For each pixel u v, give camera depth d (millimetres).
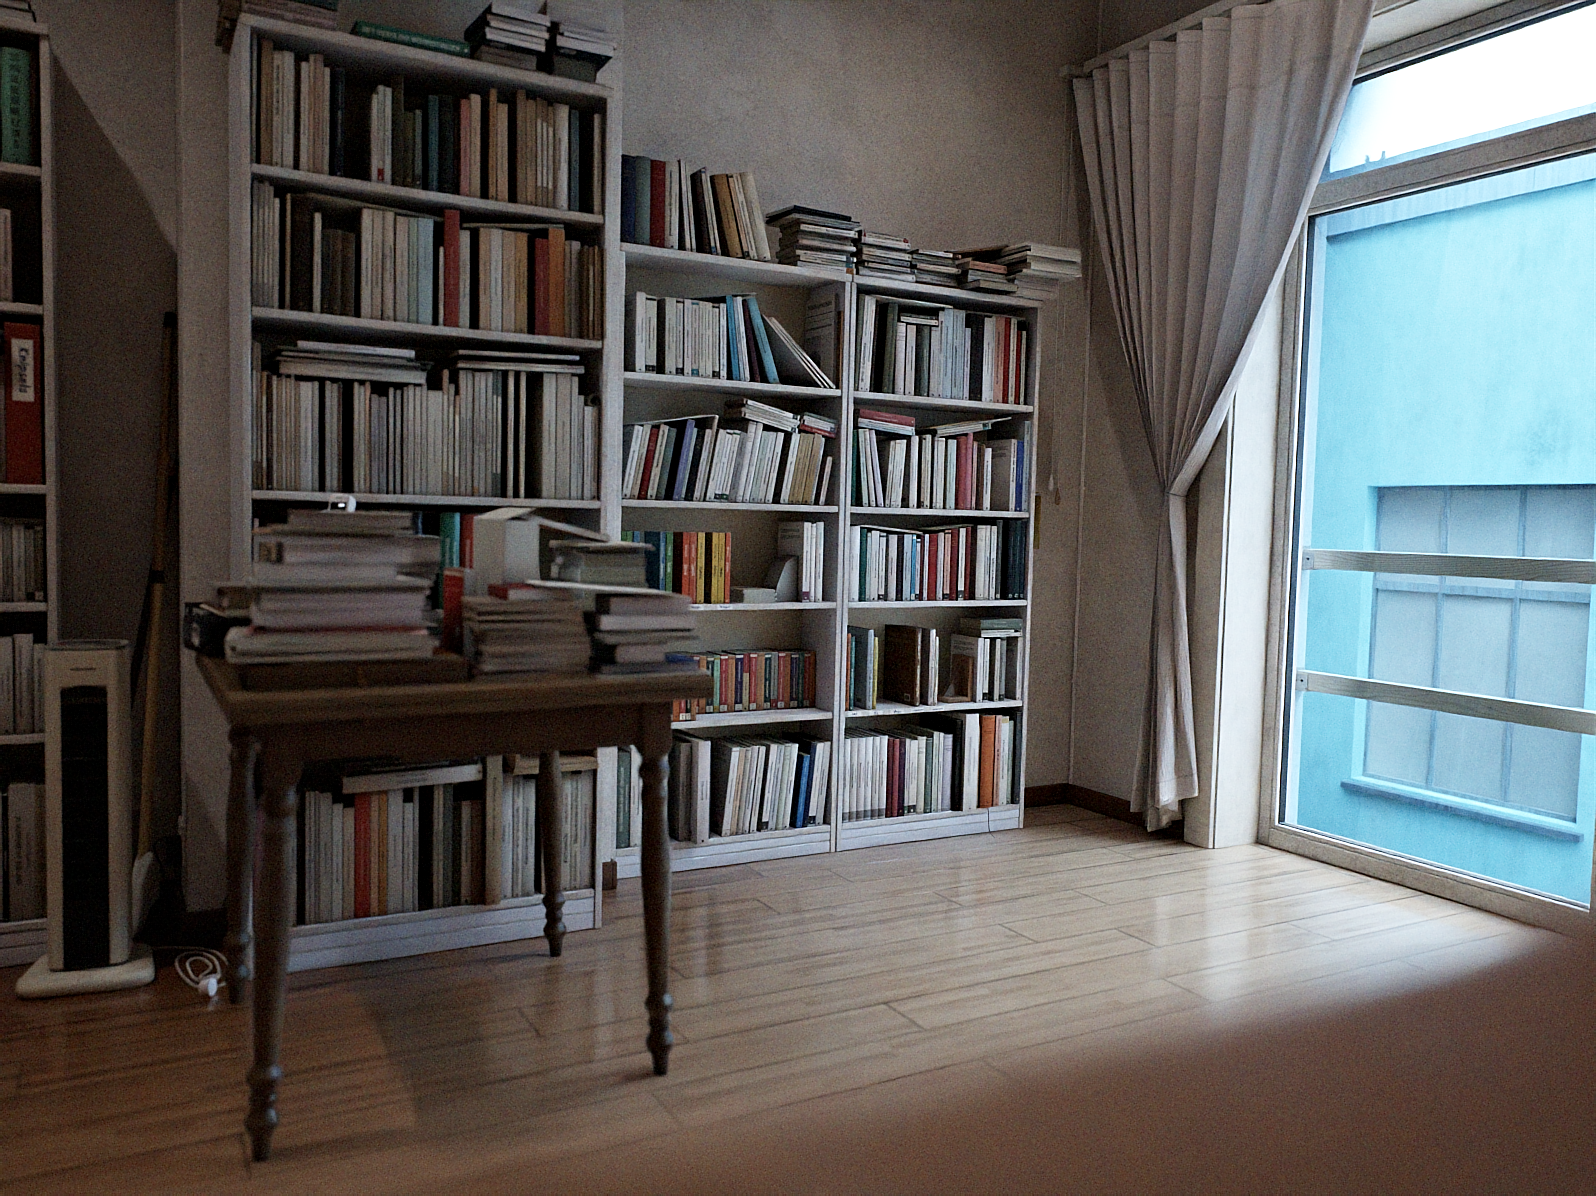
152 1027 2420
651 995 2254
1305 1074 160
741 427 3634
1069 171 4389
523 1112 2116
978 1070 163
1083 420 4463
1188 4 4035
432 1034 2419
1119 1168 136
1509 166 3324
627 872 3482
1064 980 2791
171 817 3120
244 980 2537
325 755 1954
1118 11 4313
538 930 2983
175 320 3038
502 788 2924
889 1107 148
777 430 3696
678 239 3482
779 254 3716
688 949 2928
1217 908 3348
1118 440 4330
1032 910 3289
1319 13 3442
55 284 2797
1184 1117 146
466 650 2242
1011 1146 137
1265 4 3658
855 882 3501
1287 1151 143
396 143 2712
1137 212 4035
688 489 3512
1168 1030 176
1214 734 3942
